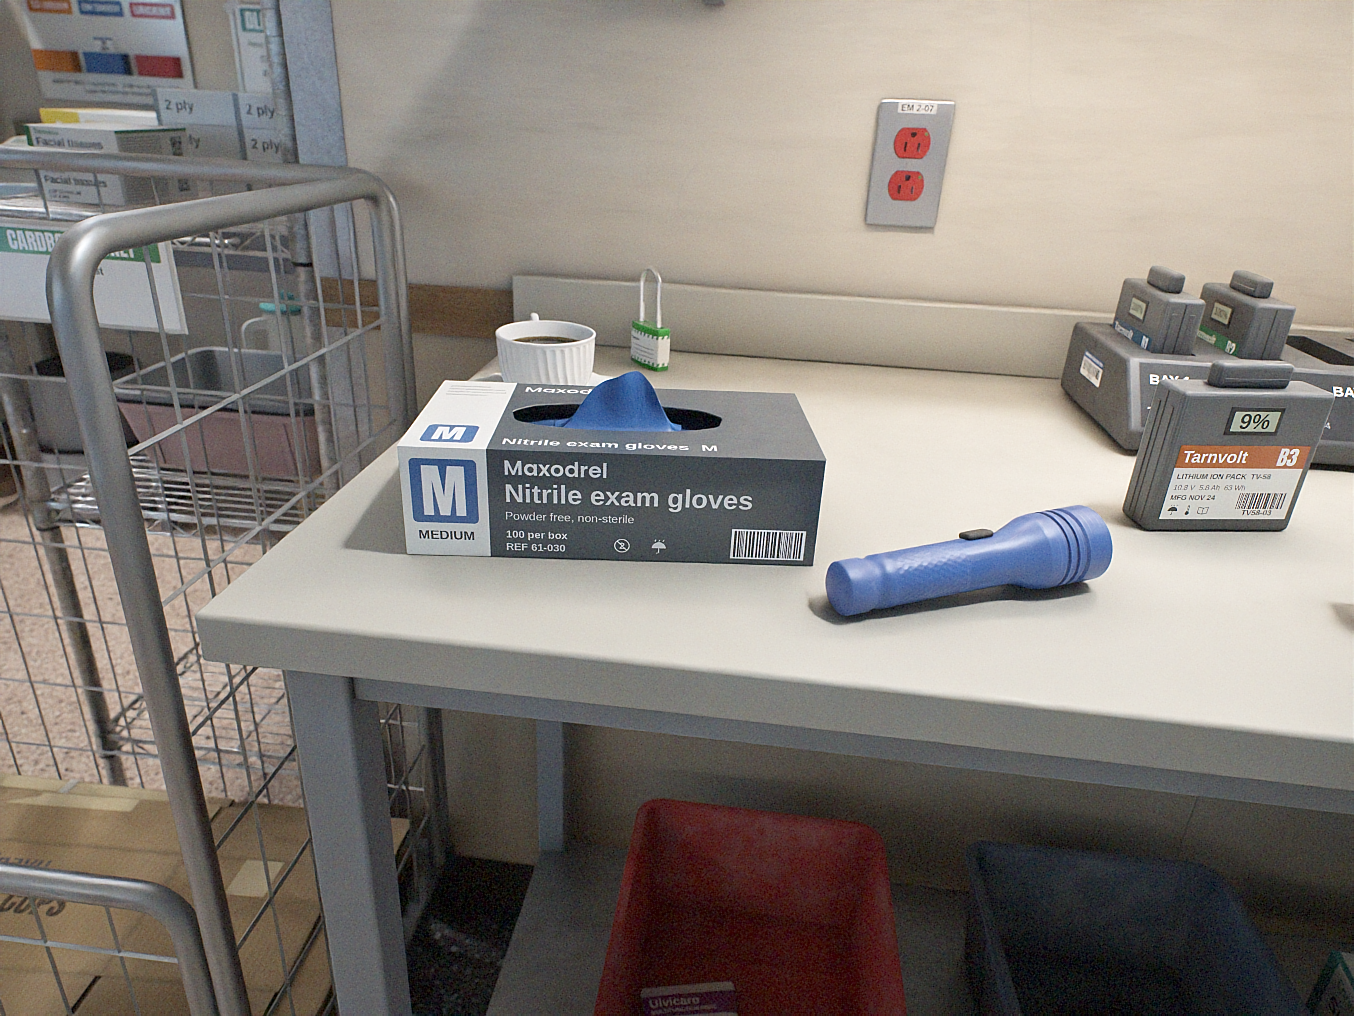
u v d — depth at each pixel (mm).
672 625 462
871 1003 959
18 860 1117
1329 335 877
